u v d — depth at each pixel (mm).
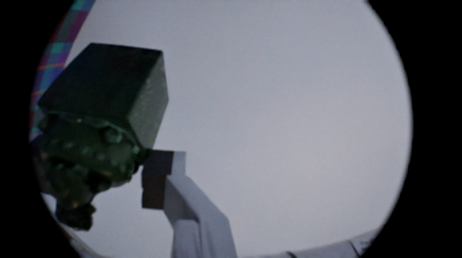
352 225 364
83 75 50
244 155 344
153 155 61
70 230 643
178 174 55
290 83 281
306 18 242
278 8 244
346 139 296
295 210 373
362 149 297
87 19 296
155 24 282
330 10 231
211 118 328
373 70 248
